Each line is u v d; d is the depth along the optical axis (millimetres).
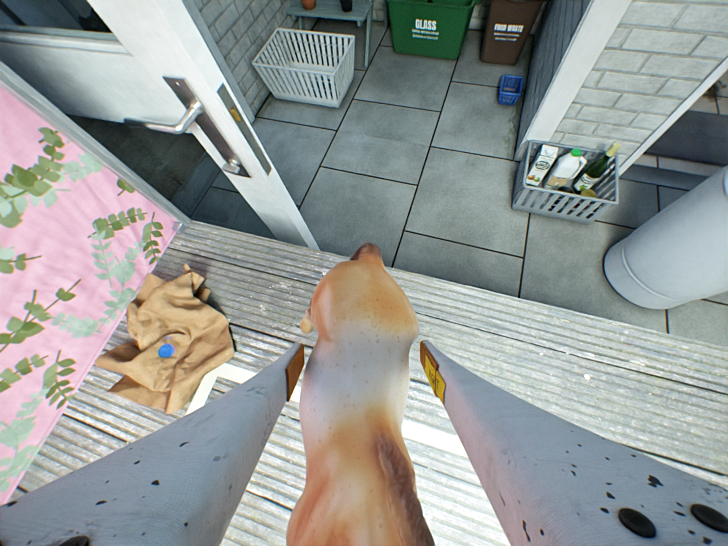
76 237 489
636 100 1200
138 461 59
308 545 96
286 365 111
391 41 2199
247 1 1682
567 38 1163
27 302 447
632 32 1018
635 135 1328
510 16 1729
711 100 1718
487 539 413
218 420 73
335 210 1611
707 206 882
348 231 1549
